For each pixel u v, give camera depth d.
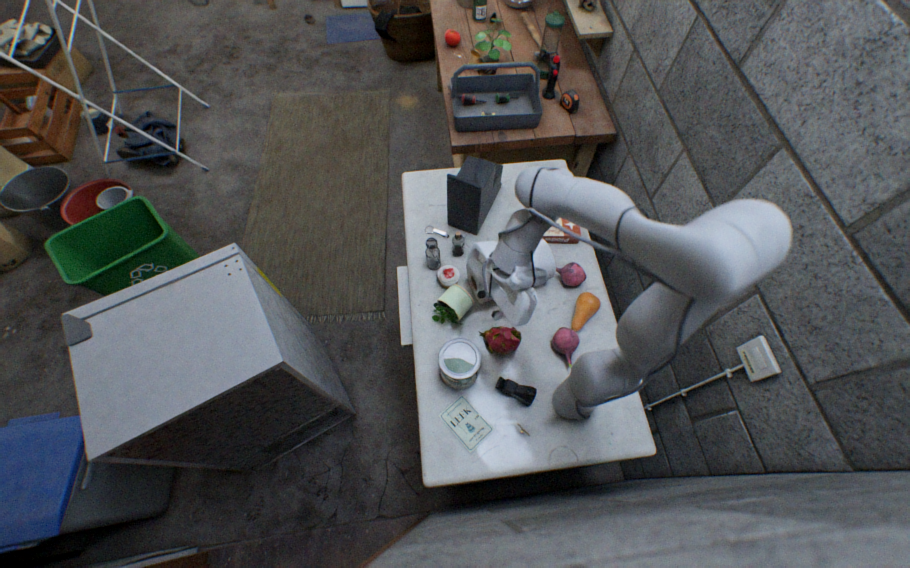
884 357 0.668
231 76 2.901
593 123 1.491
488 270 0.831
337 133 2.657
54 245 1.675
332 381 1.680
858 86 0.667
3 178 2.217
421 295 1.190
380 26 2.651
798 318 0.811
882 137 0.640
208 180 2.462
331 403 1.561
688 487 0.838
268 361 1.086
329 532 1.638
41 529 1.193
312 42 3.099
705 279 0.409
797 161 0.781
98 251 1.816
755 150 0.873
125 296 1.166
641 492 0.877
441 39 1.707
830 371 0.758
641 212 1.369
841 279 0.719
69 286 2.120
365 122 2.708
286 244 2.254
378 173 2.503
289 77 2.910
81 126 2.639
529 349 1.120
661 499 0.661
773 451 0.912
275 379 1.149
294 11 3.275
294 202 2.386
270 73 2.925
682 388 1.235
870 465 0.711
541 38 1.723
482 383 1.075
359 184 2.460
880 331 0.669
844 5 0.679
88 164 2.497
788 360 0.844
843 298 0.719
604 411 1.046
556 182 0.608
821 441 0.793
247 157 2.553
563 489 1.644
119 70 2.894
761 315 0.901
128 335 1.112
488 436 1.014
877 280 0.666
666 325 0.550
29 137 2.567
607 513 0.572
